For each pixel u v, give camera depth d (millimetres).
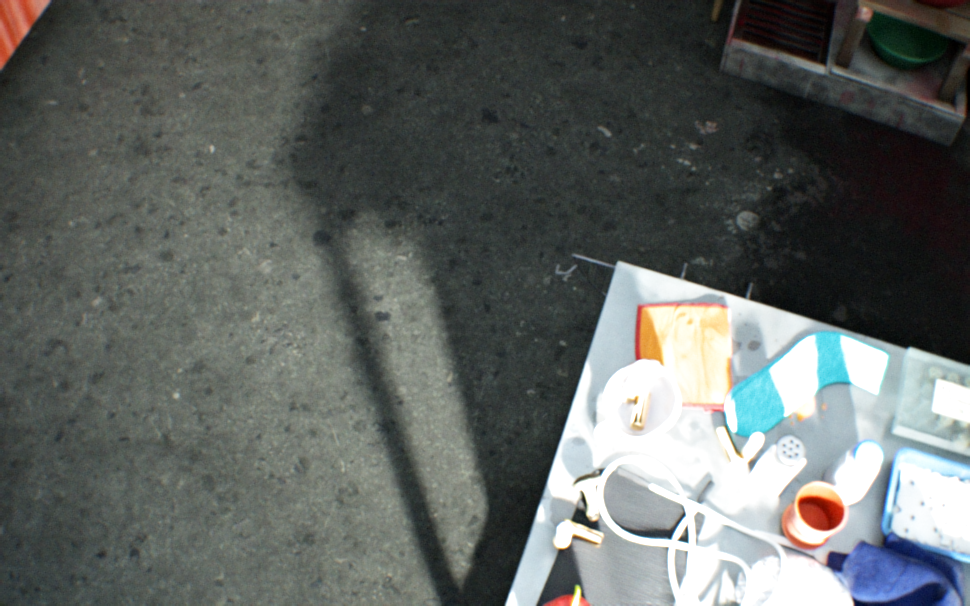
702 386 1477
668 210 2583
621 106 2728
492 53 2798
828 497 1366
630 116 2713
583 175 2622
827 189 2631
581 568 1355
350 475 2251
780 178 2641
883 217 2599
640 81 2770
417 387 2349
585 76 2771
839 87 2690
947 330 2454
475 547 2187
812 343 1509
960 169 2684
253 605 2111
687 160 2655
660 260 2517
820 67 2679
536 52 2805
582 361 2390
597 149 2660
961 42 2490
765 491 1408
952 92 2607
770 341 1517
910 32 2751
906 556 1319
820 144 2698
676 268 2508
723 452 1426
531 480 2258
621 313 1531
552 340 2412
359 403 2328
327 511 2212
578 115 2709
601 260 2512
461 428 2308
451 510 2222
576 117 2706
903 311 2474
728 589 1348
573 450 1433
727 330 1509
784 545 1376
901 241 2568
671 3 2911
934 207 2621
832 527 1354
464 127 2680
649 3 2907
